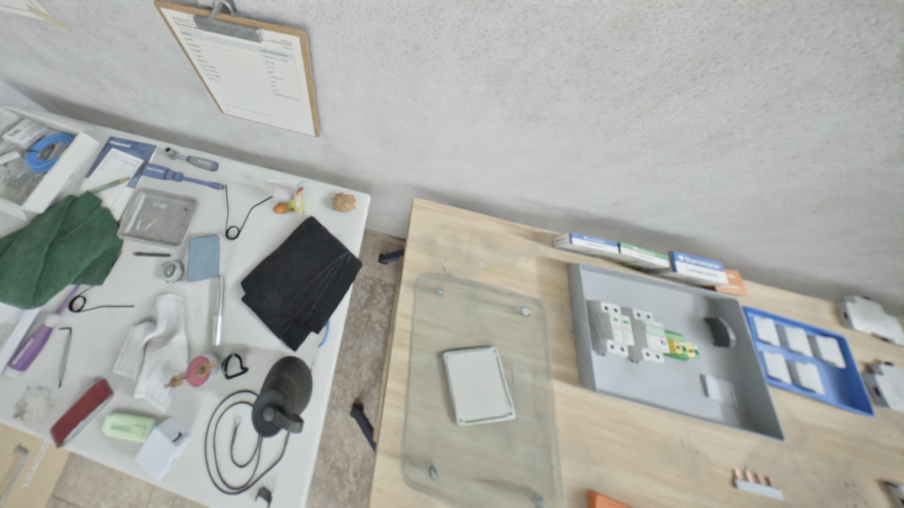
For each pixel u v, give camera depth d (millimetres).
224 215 840
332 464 1137
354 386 1243
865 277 646
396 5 379
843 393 613
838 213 496
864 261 596
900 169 394
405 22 397
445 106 522
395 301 1089
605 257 719
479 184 741
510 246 745
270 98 609
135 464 612
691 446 579
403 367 636
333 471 1129
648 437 585
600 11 322
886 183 419
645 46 342
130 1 500
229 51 516
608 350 605
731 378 624
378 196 1007
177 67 639
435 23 387
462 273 718
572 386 621
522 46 383
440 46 416
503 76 432
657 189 569
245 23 450
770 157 433
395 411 604
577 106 444
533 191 701
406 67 466
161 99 796
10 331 715
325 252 766
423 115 560
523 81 430
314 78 550
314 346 702
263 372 680
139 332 708
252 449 622
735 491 552
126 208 848
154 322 723
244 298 732
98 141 945
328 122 673
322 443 1164
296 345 694
